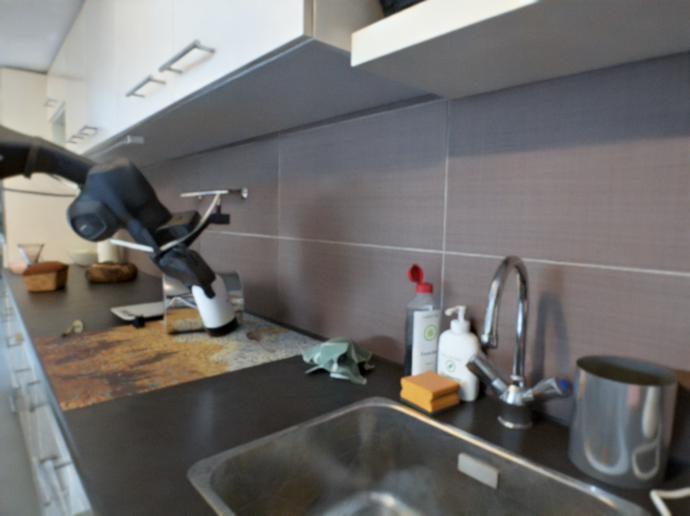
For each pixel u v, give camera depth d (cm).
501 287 55.1
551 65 61.1
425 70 65.0
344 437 71.6
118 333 114.6
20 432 221.4
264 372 89.0
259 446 60.5
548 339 69.8
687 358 55.6
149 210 78.6
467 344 75.6
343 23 62.4
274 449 62.2
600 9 43.9
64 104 211.9
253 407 72.6
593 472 53.2
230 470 57.4
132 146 157.7
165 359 95.1
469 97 78.4
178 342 108.0
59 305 147.1
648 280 58.7
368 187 99.3
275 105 96.3
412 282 91.0
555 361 69.1
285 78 77.0
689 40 50.3
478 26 49.3
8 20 180.8
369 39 60.8
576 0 42.4
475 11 48.1
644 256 58.9
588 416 53.7
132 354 97.9
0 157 74.3
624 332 61.3
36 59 229.6
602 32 49.5
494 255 76.4
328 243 111.4
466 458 62.6
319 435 67.9
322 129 110.8
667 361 57.4
